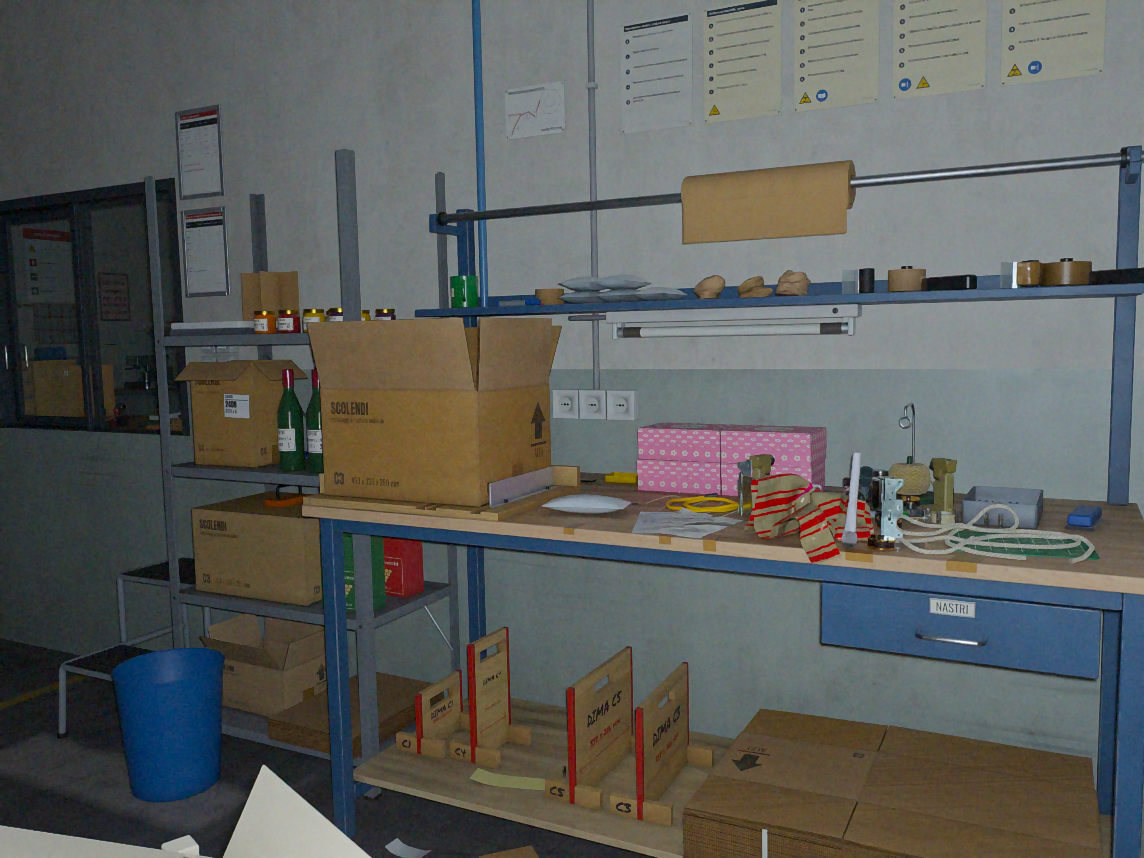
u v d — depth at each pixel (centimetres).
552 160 273.7
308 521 277.2
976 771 212.1
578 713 226.8
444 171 291.0
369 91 301.0
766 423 252.1
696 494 234.8
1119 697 156.6
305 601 278.0
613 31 261.2
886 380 236.9
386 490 224.3
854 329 220.7
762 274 248.7
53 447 392.0
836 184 214.5
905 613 171.5
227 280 336.2
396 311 304.5
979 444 228.4
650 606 273.0
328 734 270.1
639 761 217.4
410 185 297.3
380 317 278.9
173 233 347.7
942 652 169.2
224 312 339.7
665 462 238.5
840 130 236.1
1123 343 206.5
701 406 260.0
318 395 270.1
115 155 357.9
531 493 230.9
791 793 204.5
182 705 266.2
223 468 285.0
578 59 266.9
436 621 309.2
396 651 318.2
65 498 391.7
